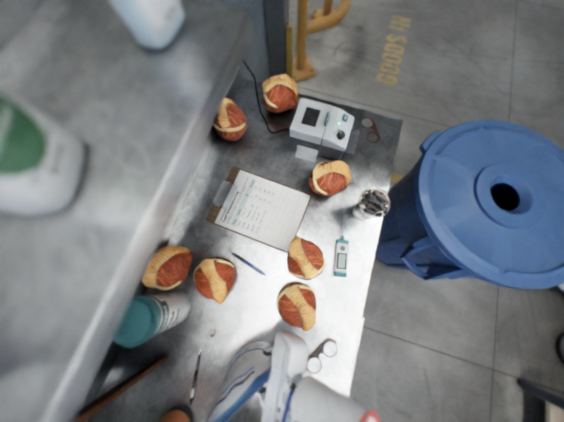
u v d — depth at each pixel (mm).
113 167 236
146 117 252
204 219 762
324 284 710
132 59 273
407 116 1930
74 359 189
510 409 1383
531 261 777
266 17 981
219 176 803
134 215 222
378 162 823
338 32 2173
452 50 2127
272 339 668
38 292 203
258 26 951
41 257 211
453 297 1550
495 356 1458
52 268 208
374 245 744
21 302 201
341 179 698
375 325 1499
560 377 1430
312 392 400
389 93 1991
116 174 234
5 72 266
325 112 738
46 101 256
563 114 1950
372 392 1400
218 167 812
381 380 1417
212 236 747
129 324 495
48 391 183
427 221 815
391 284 1569
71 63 271
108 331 215
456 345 1472
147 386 634
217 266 626
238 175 799
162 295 589
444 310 1527
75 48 277
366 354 1454
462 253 782
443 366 1440
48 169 197
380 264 1604
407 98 1979
